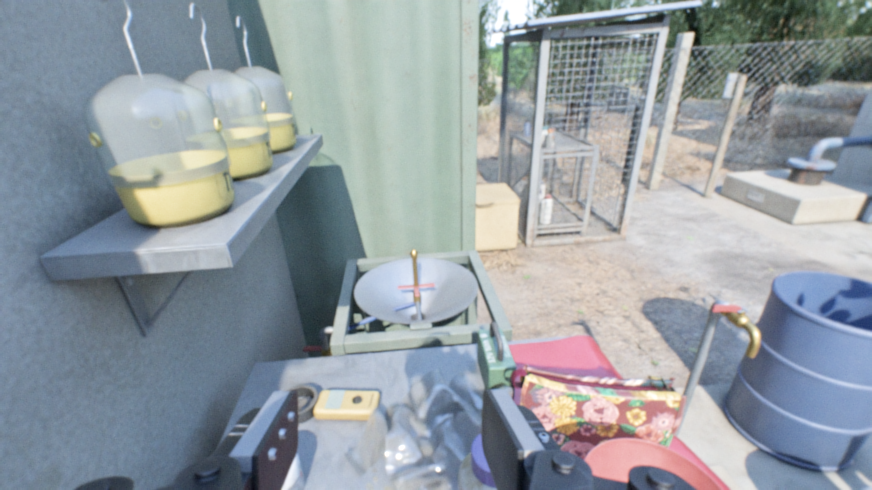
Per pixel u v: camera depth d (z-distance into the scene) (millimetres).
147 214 462
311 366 770
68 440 446
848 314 1448
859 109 7694
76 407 460
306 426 644
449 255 1229
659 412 517
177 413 653
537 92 2591
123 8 597
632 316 2239
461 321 1554
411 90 1174
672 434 524
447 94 1176
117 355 530
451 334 884
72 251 435
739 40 5891
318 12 1066
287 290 1308
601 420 537
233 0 1049
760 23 5788
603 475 432
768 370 1397
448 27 1096
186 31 779
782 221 3277
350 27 1097
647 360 1922
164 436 615
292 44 1088
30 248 418
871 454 1440
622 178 3084
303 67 1116
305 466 580
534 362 747
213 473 81
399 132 1214
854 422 1279
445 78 1159
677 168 4765
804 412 1330
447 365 753
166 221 468
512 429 104
